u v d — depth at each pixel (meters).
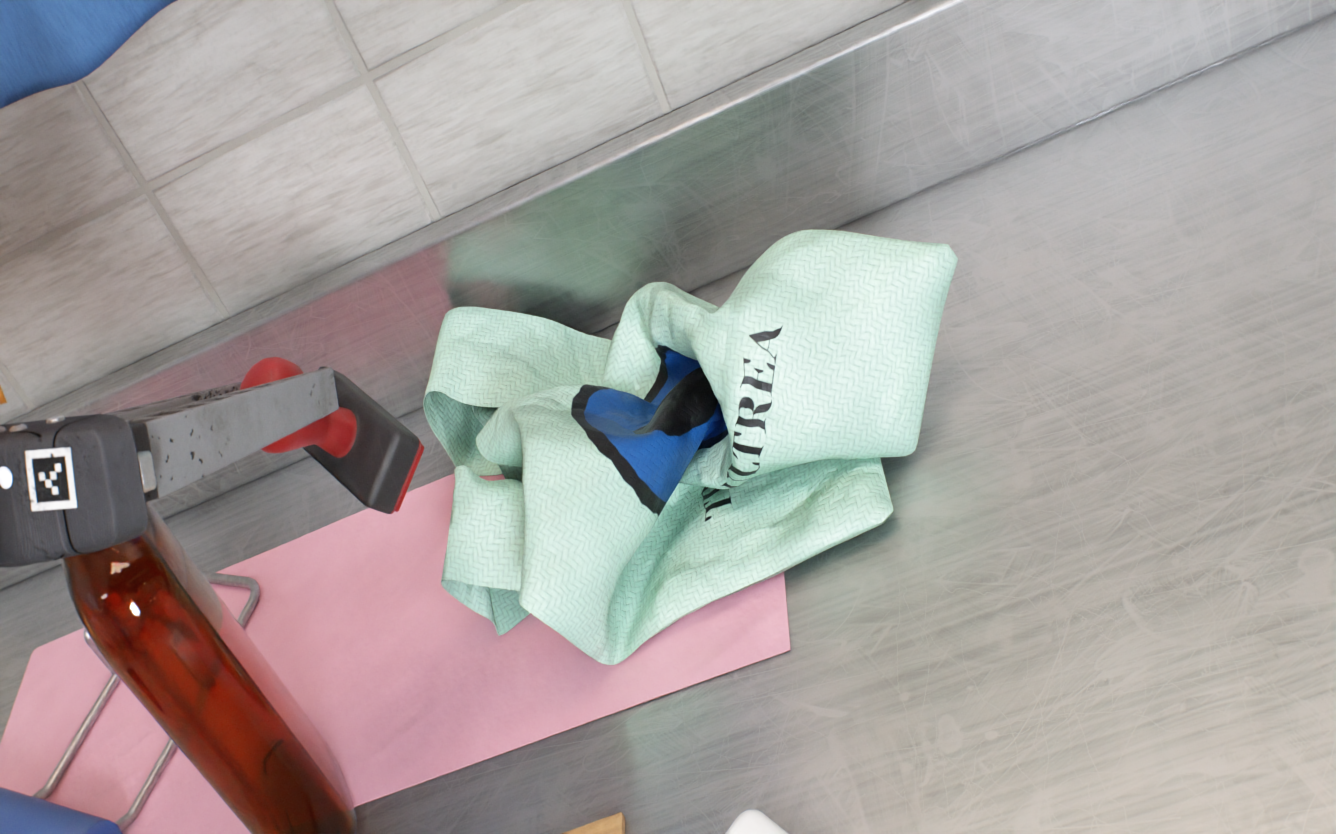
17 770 0.814
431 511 0.799
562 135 0.788
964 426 0.668
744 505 0.685
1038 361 0.673
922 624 0.608
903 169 0.780
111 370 0.870
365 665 0.742
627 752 0.633
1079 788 0.531
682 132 0.763
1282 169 0.683
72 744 0.796
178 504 0.904
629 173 0.776
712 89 0.774
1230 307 0.644
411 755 0.687
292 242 0.822
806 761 0.590
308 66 0.760
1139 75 0.751
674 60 0.764
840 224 0.799
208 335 0.842
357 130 0.782
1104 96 0.758
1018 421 0.656
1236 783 0.507
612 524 0.642
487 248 0.801
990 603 0.600
